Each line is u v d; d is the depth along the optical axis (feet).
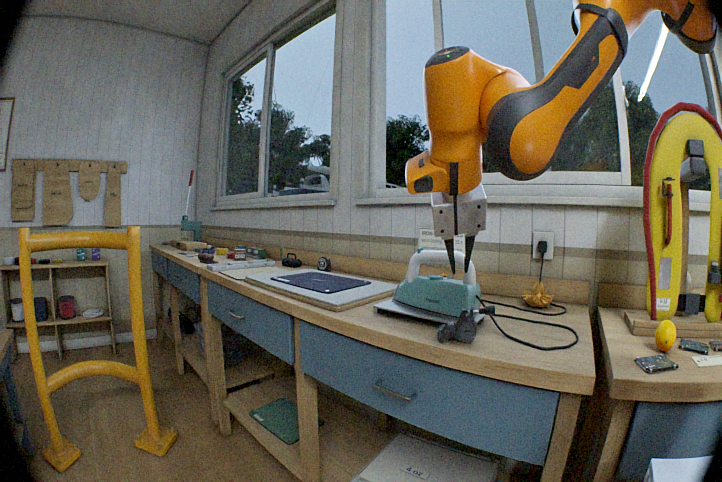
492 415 1.923
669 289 1.717
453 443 4.169
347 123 5.490
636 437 1.209
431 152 1.535
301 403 3.404
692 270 2.053
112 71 7.399
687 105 1.481
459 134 1.379
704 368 0.988
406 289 3.003
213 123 9.603
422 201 4.440
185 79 9.815
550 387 1.633
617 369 1.438
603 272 2.898
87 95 6.751
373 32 5.237
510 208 3.695
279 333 3.533
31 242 2.731
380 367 2.571
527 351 1.968
